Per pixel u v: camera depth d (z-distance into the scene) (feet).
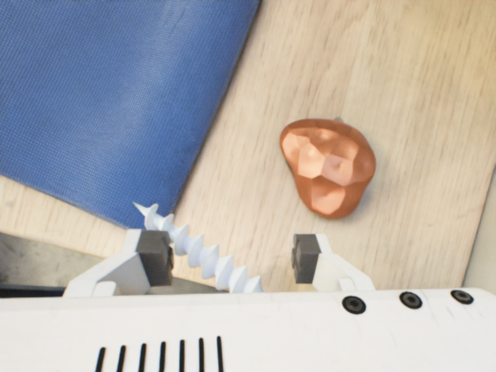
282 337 0.271
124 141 0.570
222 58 0.600
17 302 0.256
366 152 0.635
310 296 0.311
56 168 0.572
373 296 0.324
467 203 0.789
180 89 0.577
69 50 0.563
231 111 0.649
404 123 0.733
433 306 0.326
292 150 0.640
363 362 0.266
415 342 0.290
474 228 0.800
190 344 0.252
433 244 0.779
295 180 0.676
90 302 0.267
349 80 0.695
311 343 0.271
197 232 0.657
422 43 0.724
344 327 0.289
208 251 0.421
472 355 0.290
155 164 0.583
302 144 0.632
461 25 0.740
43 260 3.001
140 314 0.264
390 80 0.716
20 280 2.975
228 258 0.424
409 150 0.742
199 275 0.666
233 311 0.281
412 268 0.773
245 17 0.605
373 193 0.733
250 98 0.654
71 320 0.250
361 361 0.267
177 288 3.288
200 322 0.268
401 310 0.315
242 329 0.270
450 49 0.740
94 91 0.577
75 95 0.571
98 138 0.573
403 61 0.718
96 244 0.618
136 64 0.583
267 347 0.262
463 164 0.776
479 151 0.783
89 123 0.576
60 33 0.558
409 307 0.319
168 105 0.575
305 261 0.416
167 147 0.587
